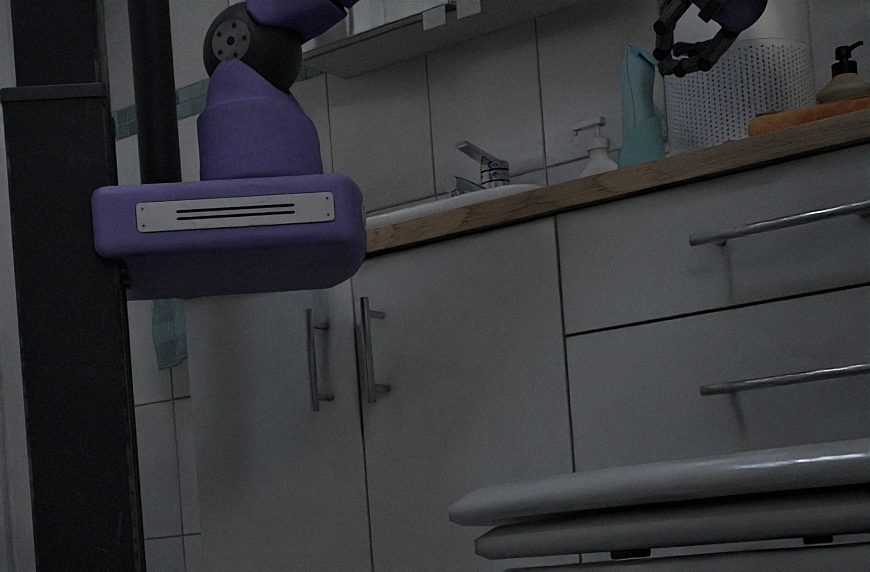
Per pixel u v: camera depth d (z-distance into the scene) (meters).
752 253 1.731
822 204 1.680
